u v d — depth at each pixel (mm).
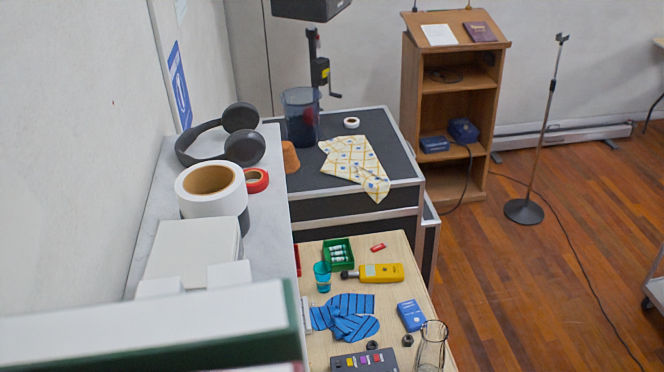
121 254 692
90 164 614
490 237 2724
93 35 662
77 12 606
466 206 2959
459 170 3189
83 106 607
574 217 2834
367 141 1802
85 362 235
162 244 613
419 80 2473
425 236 1769
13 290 396
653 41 3303
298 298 664
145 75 936
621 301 2289
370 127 1911
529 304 2315
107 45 721
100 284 597
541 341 2133
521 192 3054
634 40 3352
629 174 3177
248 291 271
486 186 3119
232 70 2989
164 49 1068
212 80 1977
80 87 602
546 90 3493
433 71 2722
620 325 2171
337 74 3163
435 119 3005
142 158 863
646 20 3268
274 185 882
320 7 2190
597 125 3474
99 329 249
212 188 793
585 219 2814
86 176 596
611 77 3515
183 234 628
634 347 2064
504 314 2275
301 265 1546
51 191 494
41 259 454
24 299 412
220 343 245
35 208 455
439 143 2815
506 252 2620
